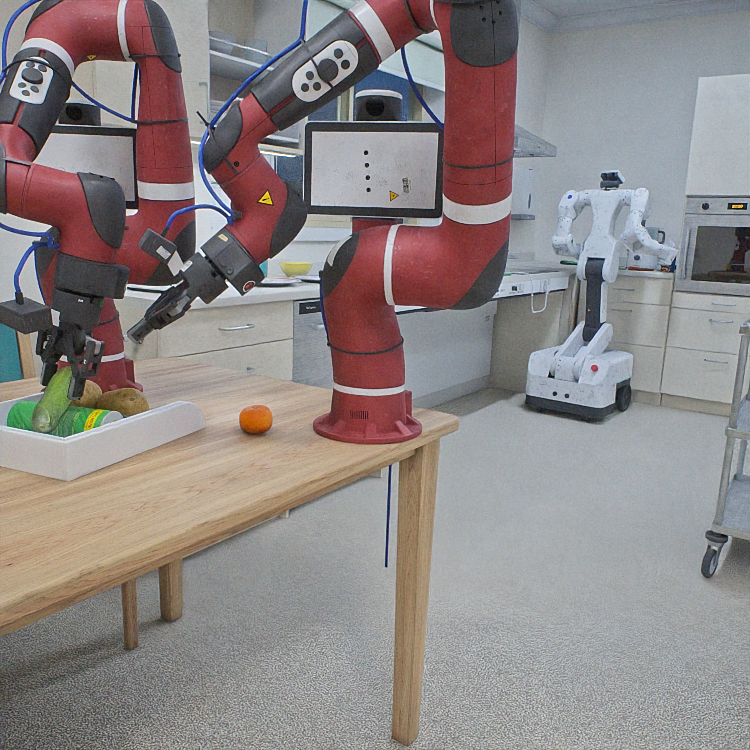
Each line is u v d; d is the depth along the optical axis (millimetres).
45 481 1047
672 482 3383
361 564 2459
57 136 1434
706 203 4454
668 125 5076
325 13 3377
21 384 1632
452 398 4850
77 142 1439
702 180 4476
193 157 2907
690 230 4551
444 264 1138
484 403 4782
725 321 4482
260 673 1848
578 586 2359
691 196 4545
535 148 4408
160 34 1256
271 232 1137
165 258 1098
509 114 1005
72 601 846
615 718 1724
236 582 2307
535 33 5251
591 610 2213
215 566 2409
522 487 3248
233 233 1128
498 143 1015
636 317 4818
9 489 1012
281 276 3243
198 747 1582
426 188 1238
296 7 2892
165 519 930
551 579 2400
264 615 2120
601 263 4507
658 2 4900
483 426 4226
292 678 1832
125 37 1246
